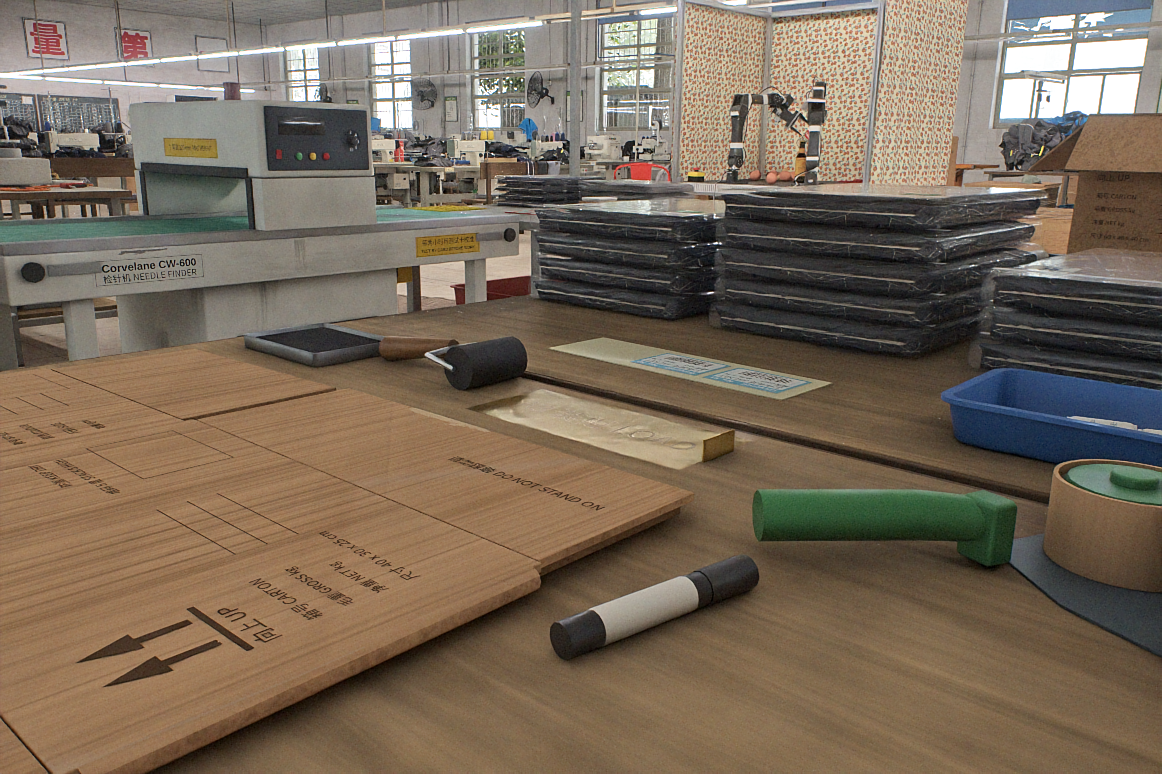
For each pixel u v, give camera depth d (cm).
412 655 44.7
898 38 455.6
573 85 425.1
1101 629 48.1
